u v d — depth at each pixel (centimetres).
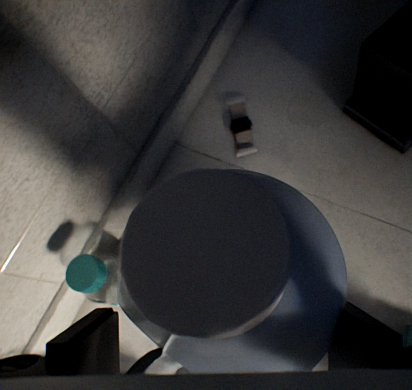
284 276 7.3
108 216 49.0
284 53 57.3
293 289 9.7
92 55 37.7
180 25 48.8
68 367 8.7
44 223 40.8
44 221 40.7
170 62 50.0
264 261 7.4
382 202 45.7
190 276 7.6
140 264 7.8
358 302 42.4
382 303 41.7
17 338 43.8
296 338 9.5
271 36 59.2
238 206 7.9
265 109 54.6
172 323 7.3
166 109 52.9
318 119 51.9
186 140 56.2
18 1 29.0
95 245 48.5
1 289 38.8
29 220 38.7
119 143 47.0
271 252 7.4
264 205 7.8
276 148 51.9
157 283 7.6
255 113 54.8
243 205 7.9
